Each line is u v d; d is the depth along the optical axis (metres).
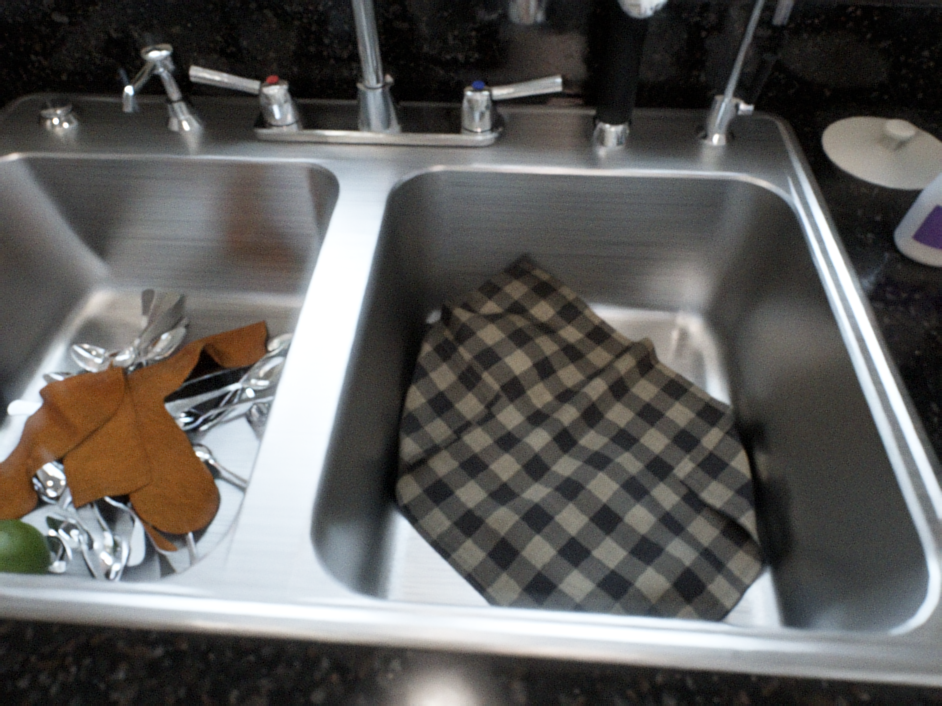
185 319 0.733
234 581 0.353
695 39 0.615
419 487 0.599
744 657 0.324
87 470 0.589
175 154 0.609
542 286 0.705
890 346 0.455
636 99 0.665
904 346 0.454
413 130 0.608
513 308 0.727
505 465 0.607
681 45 0.621
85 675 0.327
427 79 0.668
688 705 0.315
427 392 0.655
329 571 0.359
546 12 0.378
